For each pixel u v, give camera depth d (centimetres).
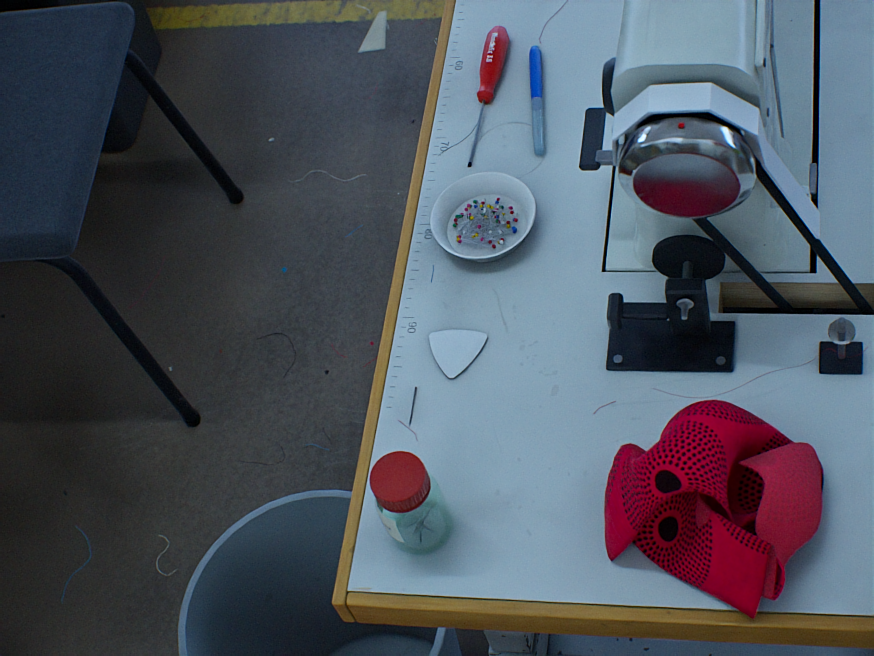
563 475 131.3
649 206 122.0
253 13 275.7
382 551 130.8
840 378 131.1
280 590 193.1
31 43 215.8
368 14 270.1
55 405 238.6
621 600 124.4
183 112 266.1
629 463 122.2
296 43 269.7
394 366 140.3
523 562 127.8
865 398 129.7
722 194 119.7
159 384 223.2
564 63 155.5
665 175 119.0
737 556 119.0
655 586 124.5
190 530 222.4
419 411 137.3
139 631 215.4
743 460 122.2
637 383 134.6
